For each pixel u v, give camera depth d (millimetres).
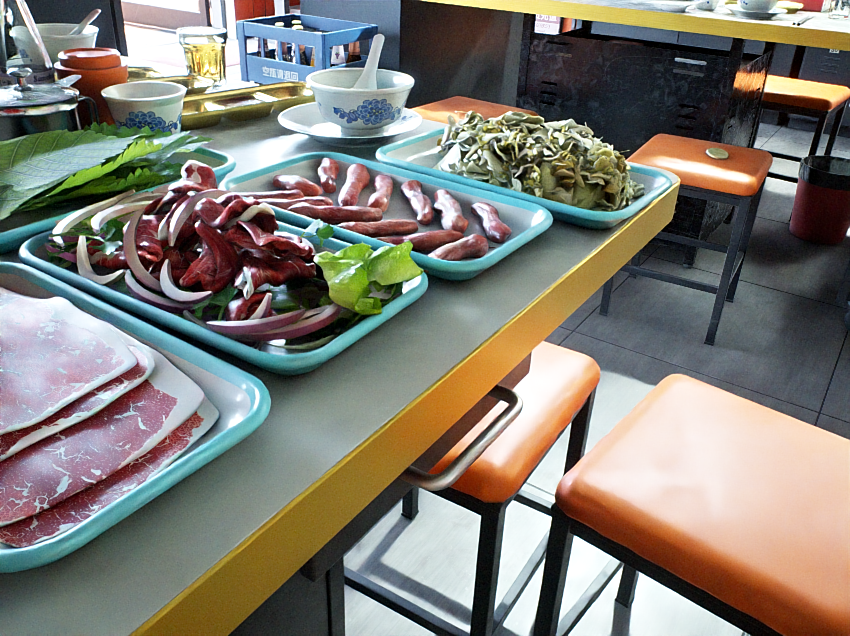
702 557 712
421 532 1313
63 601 265
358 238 511
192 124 786
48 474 304
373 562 1250
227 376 362
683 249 2312
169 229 449
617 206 603
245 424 326
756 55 2426
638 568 769
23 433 324
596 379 1000
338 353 390
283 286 465
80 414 338
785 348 1919
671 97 2156
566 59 2286
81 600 266
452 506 1373
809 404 1702
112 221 489
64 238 485
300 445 345
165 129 717
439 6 2599
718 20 1817
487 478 802
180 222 450
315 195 611
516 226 577
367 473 358
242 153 729
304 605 902
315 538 335
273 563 313
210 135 779
